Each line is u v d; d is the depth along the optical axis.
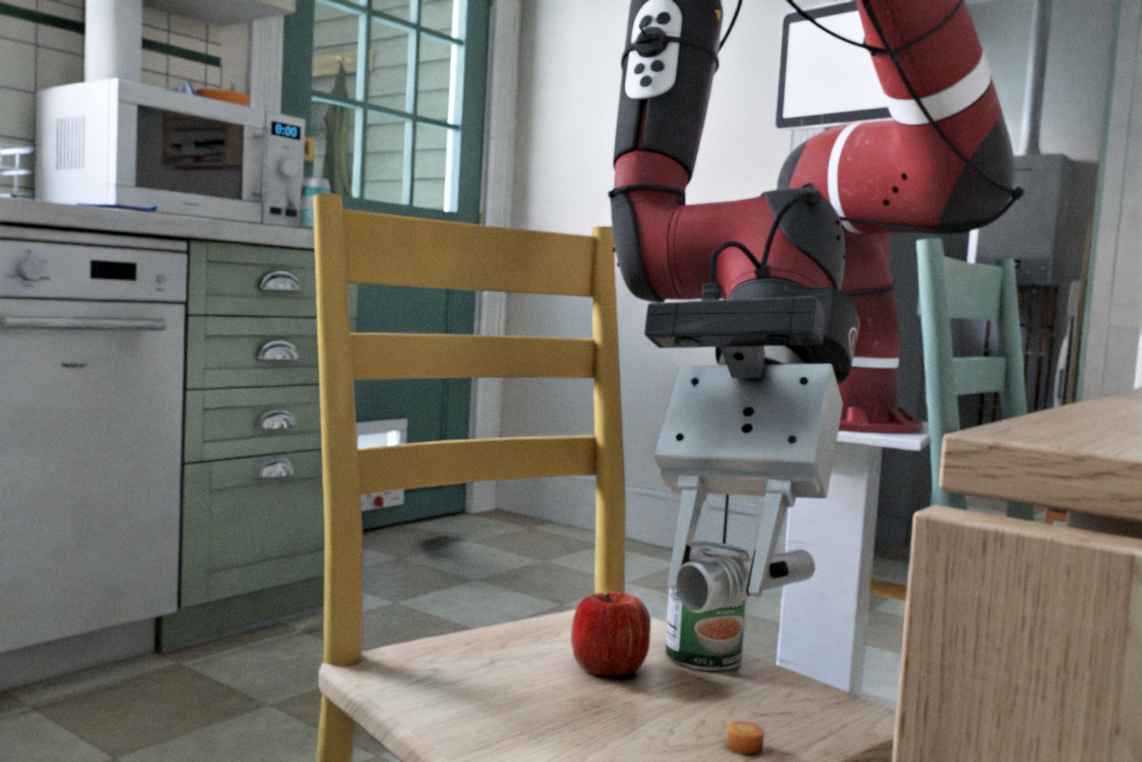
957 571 0.415
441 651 0.981
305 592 2.423
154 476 2.007
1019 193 1.141
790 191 0.849
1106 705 0.384
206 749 1.713
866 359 1.307
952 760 0.419
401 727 0.810
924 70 1.029
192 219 1.987
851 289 1.307
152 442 1.997
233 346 2.134
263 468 2.203
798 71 1.390
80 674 1.997
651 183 0.909
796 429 0.712
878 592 2.902
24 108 2.300
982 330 6.428
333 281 0.936
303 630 2.321
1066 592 0.391
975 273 1.266
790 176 1.275
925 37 1.005
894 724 0.870
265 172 2.297
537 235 1.121
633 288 0.905
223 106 2.245
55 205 1.774
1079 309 4.091
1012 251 6.003
